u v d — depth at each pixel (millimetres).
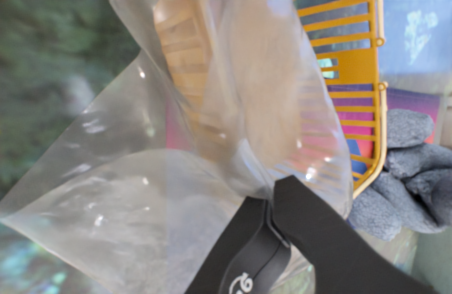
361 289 58
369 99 353
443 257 722
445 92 541
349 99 324
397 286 54
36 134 147
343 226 74
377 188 363
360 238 68
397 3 354
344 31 294
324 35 275
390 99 391
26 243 154
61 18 143
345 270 64
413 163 349
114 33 160
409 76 421
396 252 550
